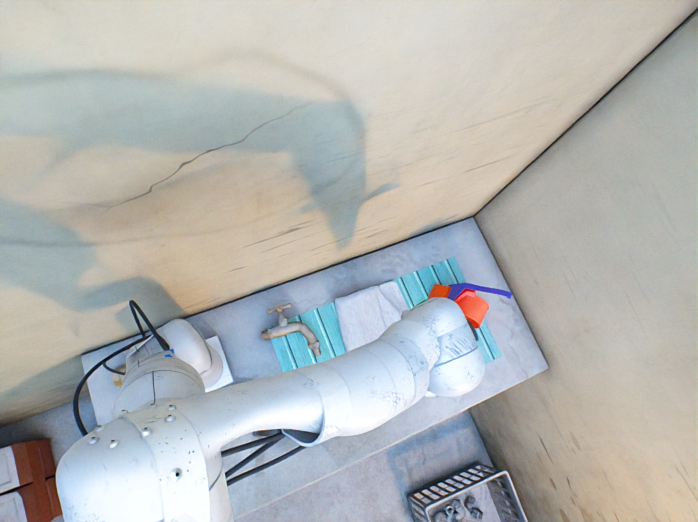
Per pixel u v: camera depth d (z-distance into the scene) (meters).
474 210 1.124
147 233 0.533
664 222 0.677
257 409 0.288
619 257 0.778
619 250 0.773
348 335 0.997
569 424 1.072
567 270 0.911
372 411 0.354
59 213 0.421
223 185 0.498
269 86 0.371
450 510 1.488
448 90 0.497
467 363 0.441
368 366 0.369
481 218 1.142
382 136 0.540
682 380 0.735
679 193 0.640
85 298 0.647
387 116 0.498
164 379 0.425
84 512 0.223
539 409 1.176
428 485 1.515
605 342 0.875
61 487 0.230
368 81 0.421
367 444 0.950
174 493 0.234
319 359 0.989
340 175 0.599
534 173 0.909
